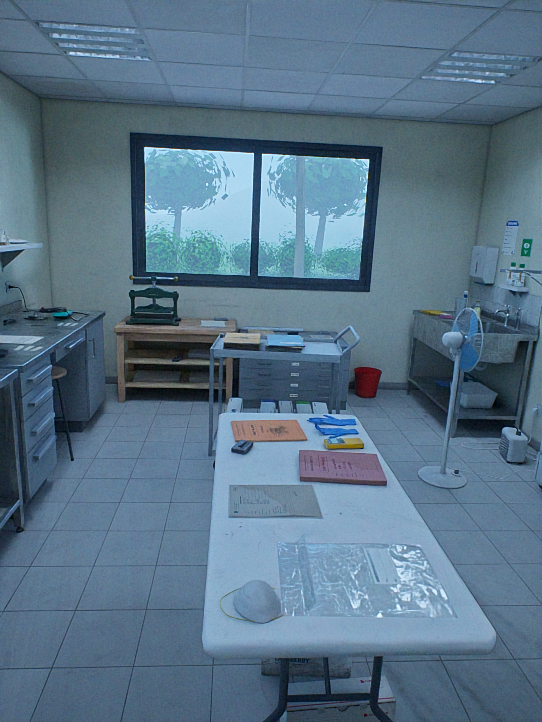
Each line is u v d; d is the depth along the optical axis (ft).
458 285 17.663
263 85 12.999
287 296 17.366
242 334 11.834
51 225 16.312
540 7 7.941
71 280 16.769
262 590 4.126
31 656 6.558
